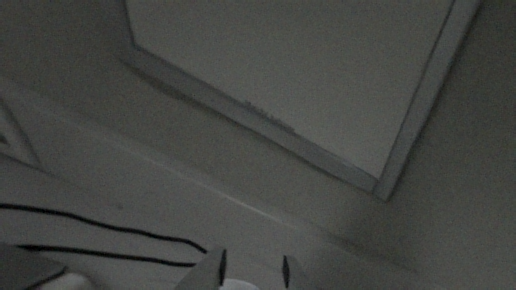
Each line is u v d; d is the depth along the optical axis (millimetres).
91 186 322
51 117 266
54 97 278
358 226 340
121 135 291
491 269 359
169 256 316
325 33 207
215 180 314
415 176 283
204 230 347
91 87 266
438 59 204
